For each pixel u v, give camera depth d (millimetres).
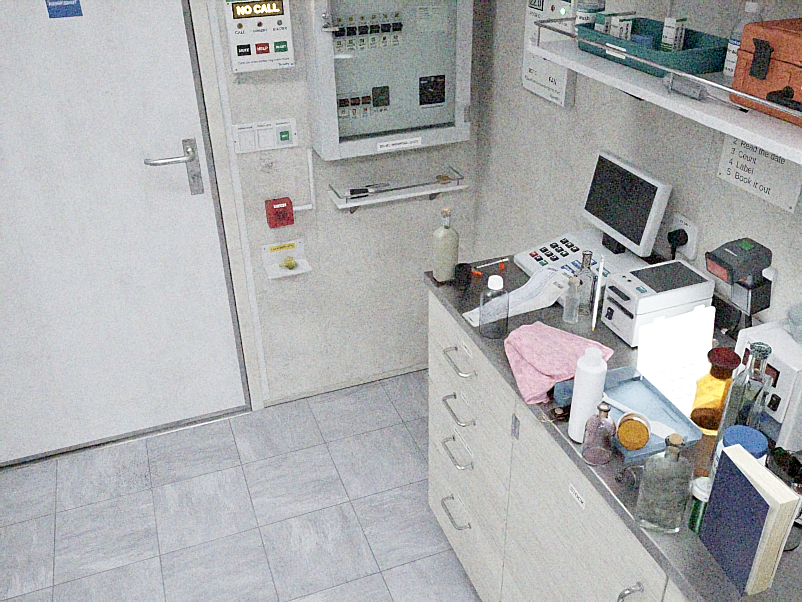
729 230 1581
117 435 2707
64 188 2234
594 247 1839
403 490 2486
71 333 2460
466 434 1836
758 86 1188
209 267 2522
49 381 2514
